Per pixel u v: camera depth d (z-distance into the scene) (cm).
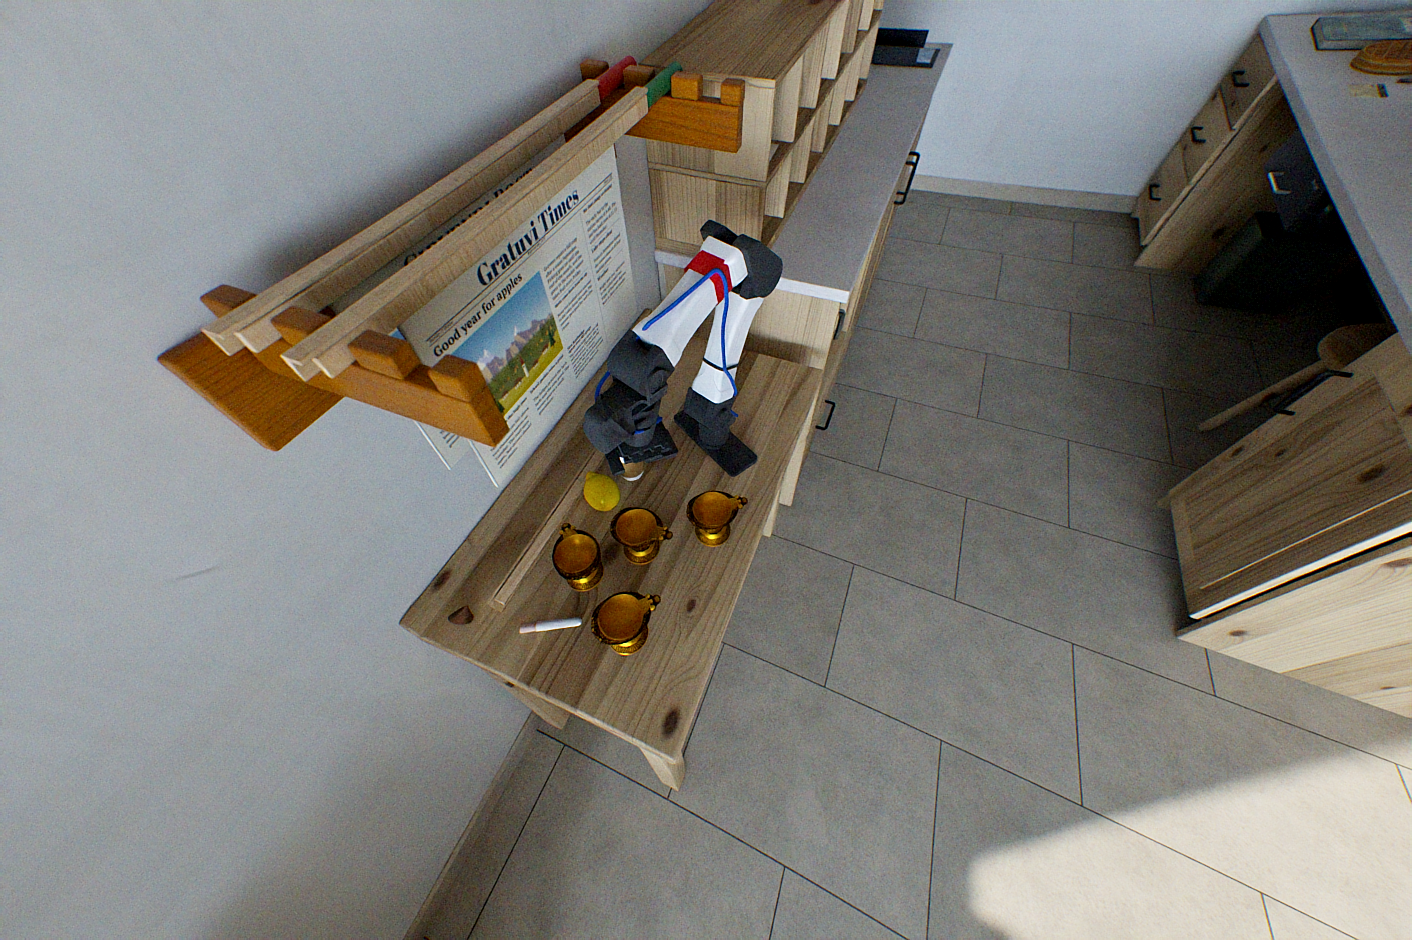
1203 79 244.8
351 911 93.7
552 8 73.0
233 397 48.7
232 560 55.2
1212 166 224.3
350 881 90.6
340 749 77.9
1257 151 217.4
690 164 103.1
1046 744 136.8
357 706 78.0
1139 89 253.1
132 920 59.9
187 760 58.5
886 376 219.2
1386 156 157.3
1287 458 134.2
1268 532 132.1
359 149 54.4
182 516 50.1
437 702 96.1
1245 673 147.1
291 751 70.1
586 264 70.3
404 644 82.7
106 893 56.5
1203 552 148.7
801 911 118.8
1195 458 189.3
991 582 162.7
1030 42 254.1
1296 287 223.4
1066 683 145.3
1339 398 127.5
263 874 73.3
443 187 55.2
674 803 130.4
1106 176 278.9
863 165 142.0
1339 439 123.9
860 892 120.4
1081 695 143.6
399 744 90.0
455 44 61.1
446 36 59.9
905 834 126.2
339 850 85.3
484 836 128.4
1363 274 231.9
